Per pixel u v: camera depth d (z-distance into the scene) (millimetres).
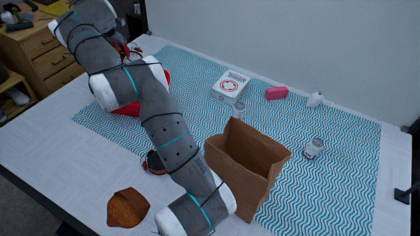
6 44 1750
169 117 640
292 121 1439
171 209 632
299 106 1529
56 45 1883
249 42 1592
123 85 629
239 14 1505
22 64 1841
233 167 854
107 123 1350
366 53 1299
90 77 637
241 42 1621
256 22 1485
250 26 1519
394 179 1230
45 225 1688
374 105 1454
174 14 1742
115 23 1085
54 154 1205
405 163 1297
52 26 818
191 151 653
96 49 673
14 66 1940
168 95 673
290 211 1089
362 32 1247
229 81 1536
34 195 1070
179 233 597
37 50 1771
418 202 1559
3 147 1213
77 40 722
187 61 1764
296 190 1157
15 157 1181
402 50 1212
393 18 1150
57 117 1357
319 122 1452
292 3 1320
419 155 1764
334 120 1470
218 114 1445
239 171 840
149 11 1836
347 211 1105
